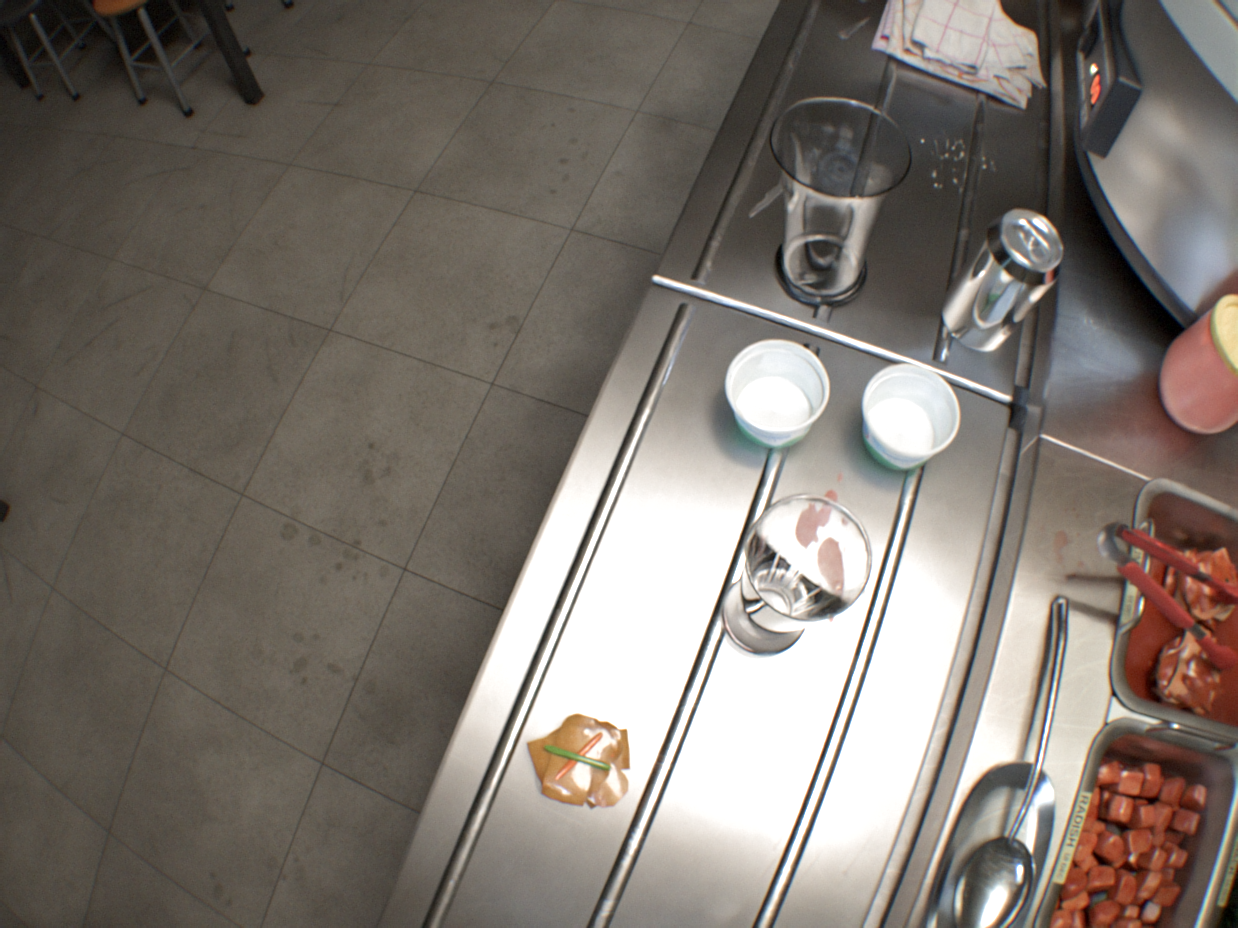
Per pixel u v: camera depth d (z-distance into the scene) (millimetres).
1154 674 531
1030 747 465
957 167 714
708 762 524
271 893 1217
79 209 1875
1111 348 576
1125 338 579
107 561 1469
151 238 1799
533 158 1812
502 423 1556
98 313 1719
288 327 1663
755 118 739
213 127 1945
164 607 1430
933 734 526
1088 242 616
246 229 1782
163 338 1674
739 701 540
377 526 1486
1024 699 478
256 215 1797
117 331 1692
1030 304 556
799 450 608
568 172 1791
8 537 1495
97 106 2065
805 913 479
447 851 504
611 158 1803
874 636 550
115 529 1496
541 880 495
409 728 1342
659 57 1942
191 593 1441
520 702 541
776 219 690
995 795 453
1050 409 557
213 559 1467
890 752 520
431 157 1831
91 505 1519
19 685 1359
